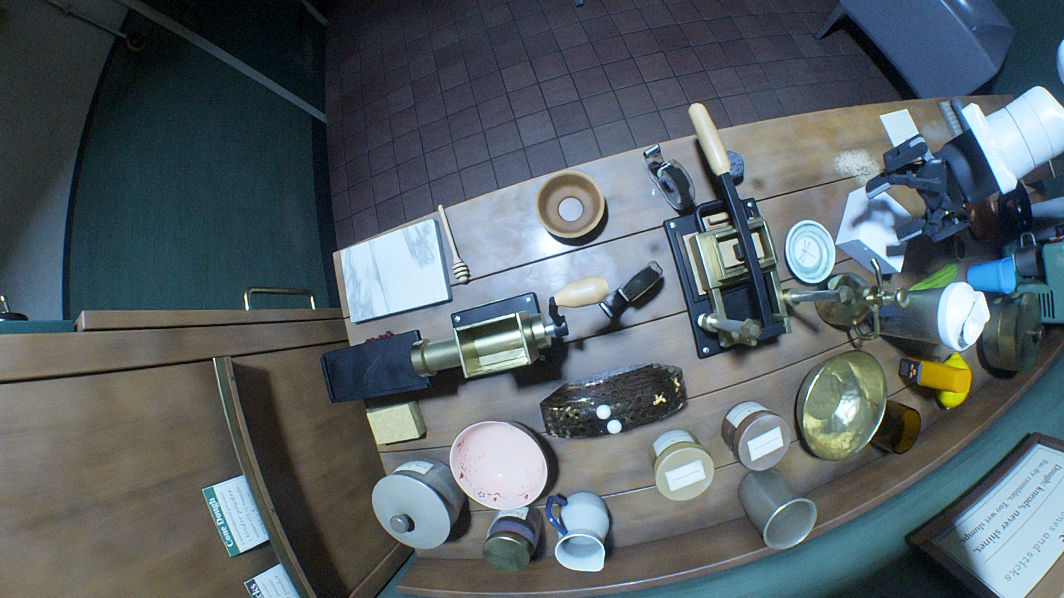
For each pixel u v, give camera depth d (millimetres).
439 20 1585
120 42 495
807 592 244
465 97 1523
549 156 1423
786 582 278
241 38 1076
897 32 671
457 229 556
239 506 308
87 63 397
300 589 313
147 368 259
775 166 446
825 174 423
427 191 1542
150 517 196
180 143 805
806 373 425
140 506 190
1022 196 235
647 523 470
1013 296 225
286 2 1387
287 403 465
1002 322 239
